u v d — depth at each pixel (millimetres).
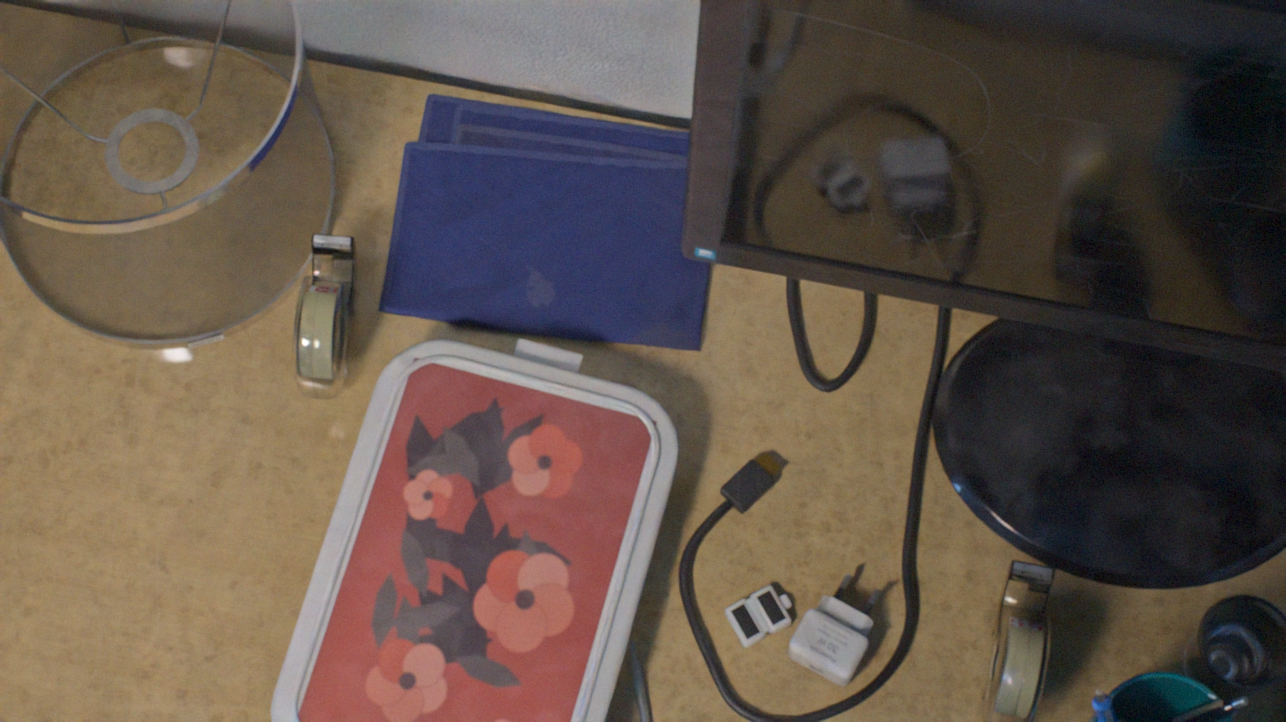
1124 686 1338
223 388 1506
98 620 1456
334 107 1573
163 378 1509
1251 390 1493
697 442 1494
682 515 1478
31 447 1493
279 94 1576
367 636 1408
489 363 1467
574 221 1541
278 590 1462
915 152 1166
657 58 1516
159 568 1467
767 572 1466
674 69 1525
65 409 1502
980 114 1117
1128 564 1456
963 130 1135
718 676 1437
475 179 1551
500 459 1445
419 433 1451
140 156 1561
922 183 1196
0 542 1472
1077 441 1478
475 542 1428
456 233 1538
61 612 1457
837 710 1431
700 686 1442
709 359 1513
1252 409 1488
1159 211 1172
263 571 1466
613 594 1416
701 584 1463
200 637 1452
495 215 1542
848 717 1435
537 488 1439
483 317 1516
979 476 1475
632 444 1449
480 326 1517
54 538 1473
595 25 1492
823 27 1071
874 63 1092
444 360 1466
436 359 1465
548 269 1529
